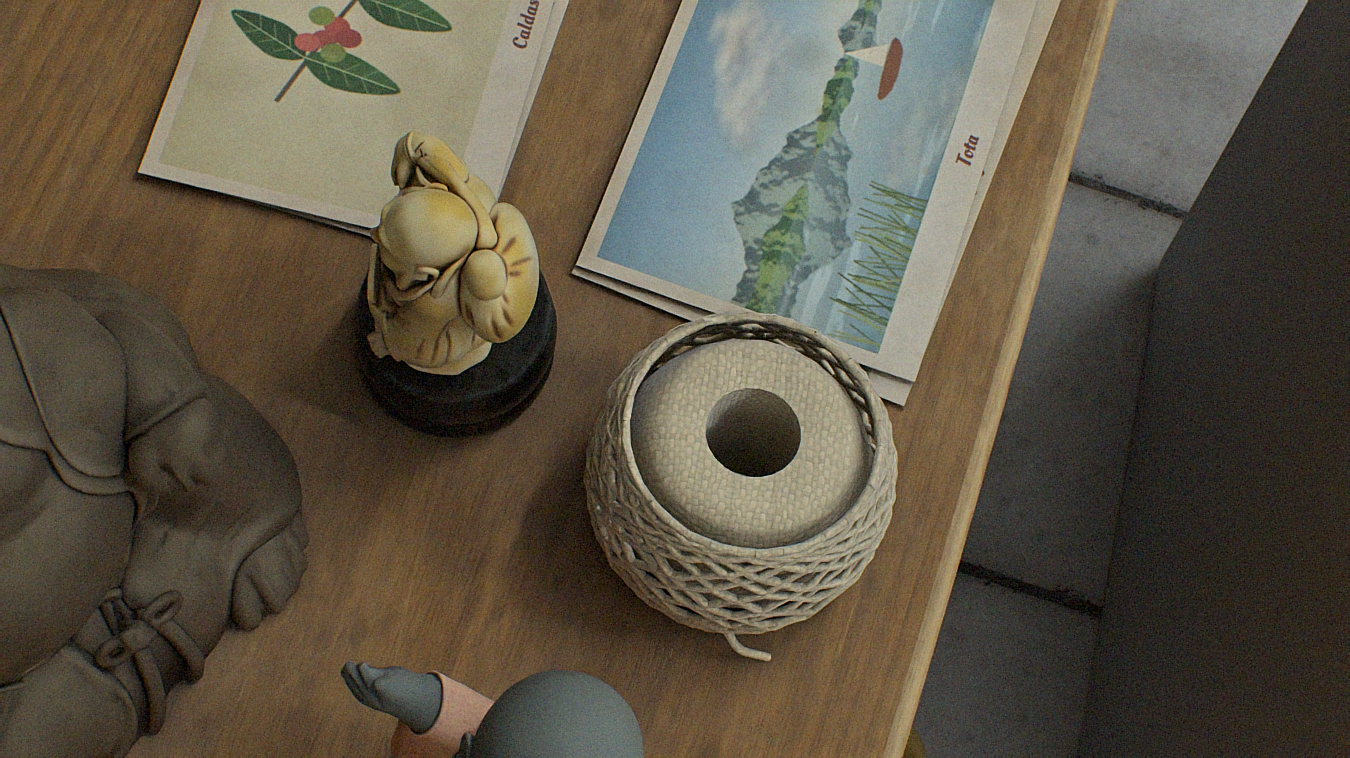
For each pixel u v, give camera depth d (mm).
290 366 662
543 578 645
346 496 649
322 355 664
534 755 544
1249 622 1155
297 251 676
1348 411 1070
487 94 697
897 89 709
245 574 627
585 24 712
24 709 590
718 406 616
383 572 642
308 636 633
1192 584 1300
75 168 679
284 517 631
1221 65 1715
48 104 687
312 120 688
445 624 638
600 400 666
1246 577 1184
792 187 694
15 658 568
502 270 576
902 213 694
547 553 648
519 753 545
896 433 670
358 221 676
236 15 700
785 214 690
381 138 688
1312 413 1133
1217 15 1731
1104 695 1464
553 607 642
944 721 1511
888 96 708
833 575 610
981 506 1568
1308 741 1004
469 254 588
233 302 668
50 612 566
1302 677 1038
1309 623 1049
